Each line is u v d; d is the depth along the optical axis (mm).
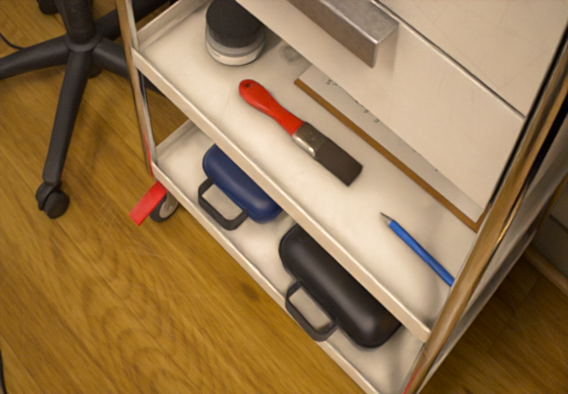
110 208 1244
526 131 475
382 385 990
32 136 1313
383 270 808
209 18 920
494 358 1138
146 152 1105
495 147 508
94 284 1170
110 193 1259
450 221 844
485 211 850
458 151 543
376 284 773
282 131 897
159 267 1192
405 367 1005
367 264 810
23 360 1095
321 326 1031
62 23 1461
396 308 770
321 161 870
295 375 1111
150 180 1277
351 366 976
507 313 1180
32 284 1162
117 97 1367
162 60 947
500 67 459
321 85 933
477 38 461
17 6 1483
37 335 1118
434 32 489
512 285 1207
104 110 1350
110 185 1267
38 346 1109
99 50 1253
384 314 973
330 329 979
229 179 1093
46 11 1456
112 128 1330
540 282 1212
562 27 401
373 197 855
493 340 1154
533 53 430
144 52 953
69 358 1103
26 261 1183
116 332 1130
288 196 821
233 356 1122
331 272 999
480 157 527
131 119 1342
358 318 971
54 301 1150
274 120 900
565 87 421
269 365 1117
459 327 1039
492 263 818
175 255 1205
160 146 1145
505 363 1135
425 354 771
